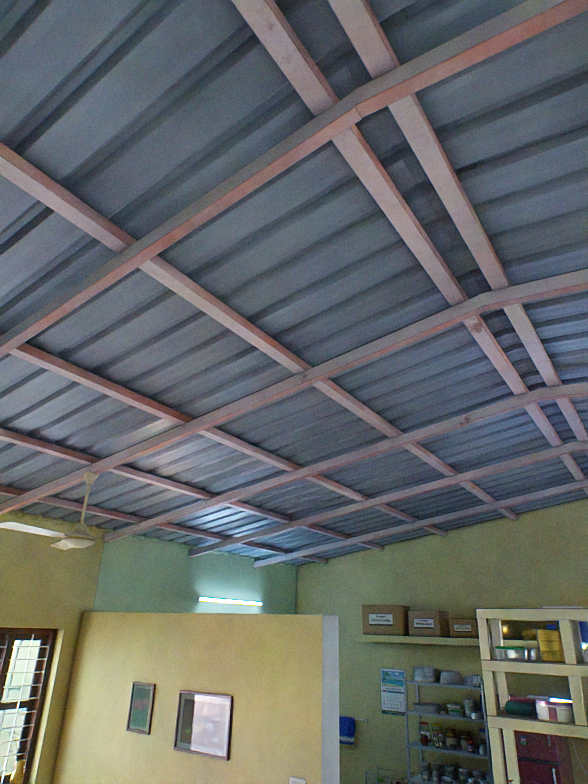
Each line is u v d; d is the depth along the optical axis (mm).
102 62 1497
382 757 6309
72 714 4551
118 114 1607
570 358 3075
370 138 1758
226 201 1768
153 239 1908
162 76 1521
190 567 6173
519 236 2150
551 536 6130
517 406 3407
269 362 2960
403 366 3083
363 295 2498
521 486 5425
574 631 2914
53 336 2527
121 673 4400
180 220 1847
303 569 7840
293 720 3414
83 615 4926
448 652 6311
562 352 3059
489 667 2857
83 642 4796
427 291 2532
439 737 5760
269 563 6971
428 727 6145
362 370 3095
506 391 3495
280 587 7487
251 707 3616
